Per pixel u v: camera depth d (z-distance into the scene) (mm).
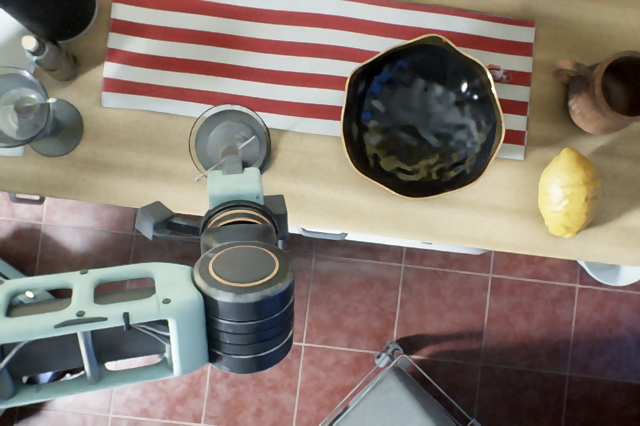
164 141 762
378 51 774
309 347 1653
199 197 761
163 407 1633
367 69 721
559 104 784
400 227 770
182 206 760
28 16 669
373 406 1339
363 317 1663
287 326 427
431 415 1067
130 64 761
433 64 742
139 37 763
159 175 760
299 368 1652
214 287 397
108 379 404
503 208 776
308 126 768
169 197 760
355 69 708
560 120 783
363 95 739
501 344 1675
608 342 1687
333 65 771
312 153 769
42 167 755
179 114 761
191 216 1653
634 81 744
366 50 774
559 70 750
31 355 377
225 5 768
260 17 770
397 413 1183
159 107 756
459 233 773
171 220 512
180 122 764
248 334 406
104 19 764
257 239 459
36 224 1636
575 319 1686
